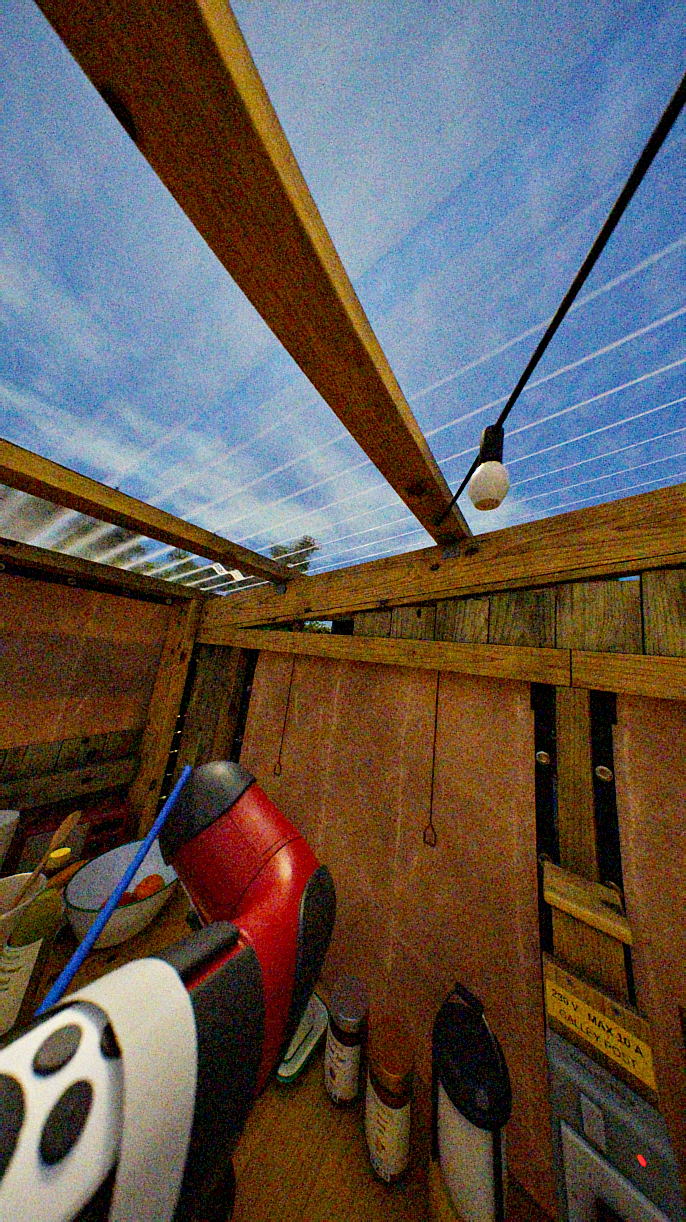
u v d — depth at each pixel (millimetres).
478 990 603
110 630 1186
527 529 661
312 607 956
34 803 986
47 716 1054
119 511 633
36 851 916
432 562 765
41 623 1037
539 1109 542
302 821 878
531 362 275
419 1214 473
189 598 1277
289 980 187
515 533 673
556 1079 401
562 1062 404
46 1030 124
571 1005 431
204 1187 134
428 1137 533
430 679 760
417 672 781
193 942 170
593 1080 394
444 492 572
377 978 698
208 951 166
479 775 663
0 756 956
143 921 769
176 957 159
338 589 913
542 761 608
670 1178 354
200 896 254
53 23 190
